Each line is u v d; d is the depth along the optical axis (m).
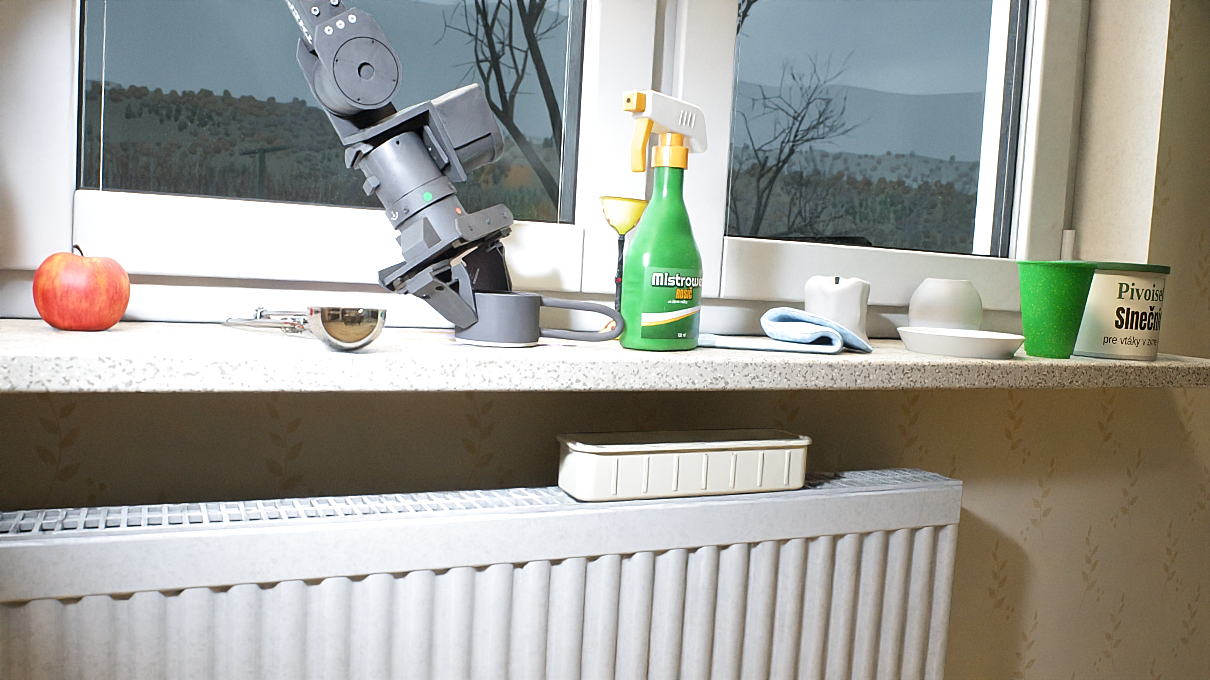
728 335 1.164
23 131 0.781
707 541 0.869
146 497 0.760
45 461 0.726
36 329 0.731
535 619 0.806
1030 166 1.272
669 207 0.848
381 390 0.701
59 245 0.801
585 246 1.007
